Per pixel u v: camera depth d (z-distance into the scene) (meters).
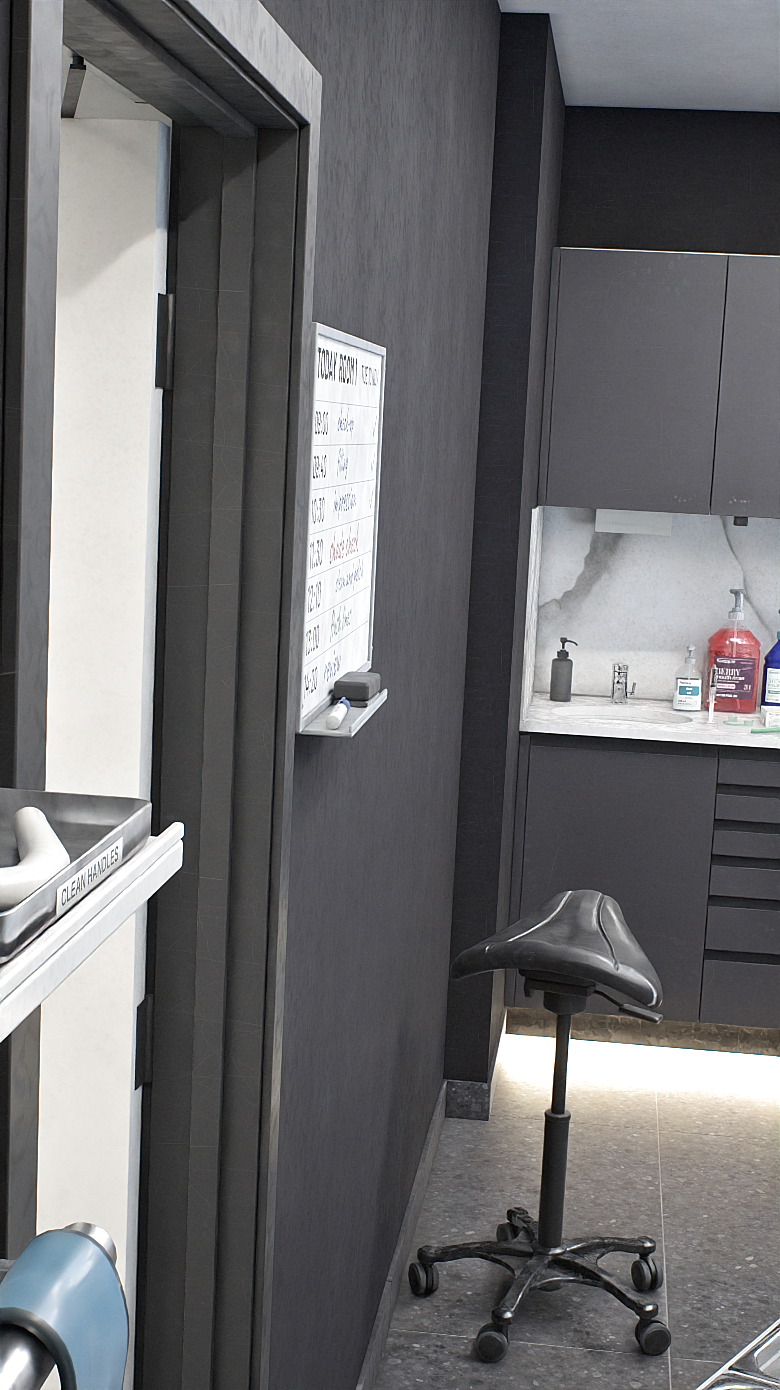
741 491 5.354
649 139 5.593
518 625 4.836
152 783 2.028
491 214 4.469
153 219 1.884
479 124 4.020
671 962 5.326
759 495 5.350
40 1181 2.049
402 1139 3.784
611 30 4.540
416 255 3.020
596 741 5.295
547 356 5.367
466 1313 3.730
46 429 1.102
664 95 5.365
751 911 5.278
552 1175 3.707
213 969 2.030
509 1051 5.324
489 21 4.101
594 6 4.295
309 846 2.303
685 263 5.284
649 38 4.609
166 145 1.901
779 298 5.267
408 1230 3.938
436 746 3.969
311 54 1.959
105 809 0.916
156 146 1.873
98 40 1.439
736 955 5.333
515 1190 4.349
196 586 1.985
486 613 4.605
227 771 1.997
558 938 3.634
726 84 5.152
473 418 4.374
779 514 5.350
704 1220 4.233
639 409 5.356
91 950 0.771
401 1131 3.751
